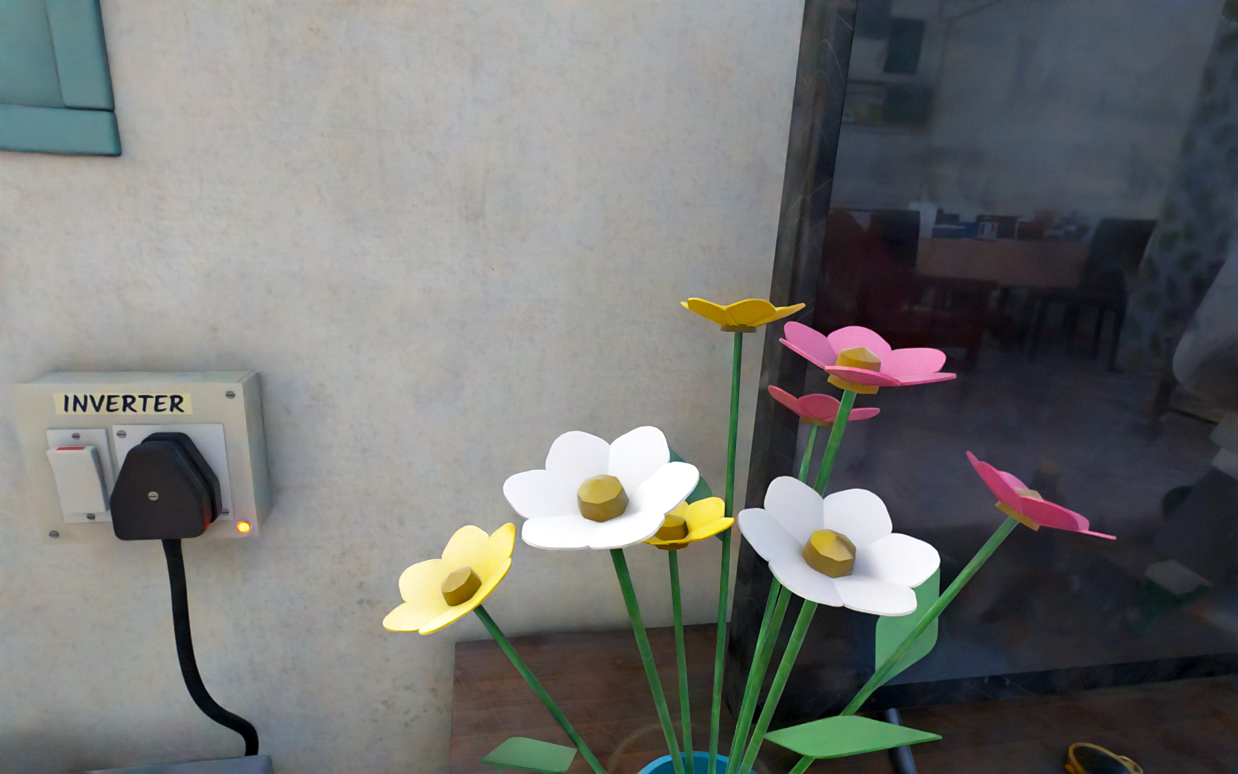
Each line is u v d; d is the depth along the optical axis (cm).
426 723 50.3
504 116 39.2
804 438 28.7
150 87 35.8
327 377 41.7
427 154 39.0
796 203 26.4
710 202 42.7
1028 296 28.6
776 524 11.6
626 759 37.7
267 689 47.2
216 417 38.1
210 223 38.1
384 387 42.5
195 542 43.3
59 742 45.6
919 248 27.1
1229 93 27.5
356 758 50.1
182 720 46.7
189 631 38.9
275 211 38.5
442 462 44.6
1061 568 33.4
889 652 16.8
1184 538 34.3
